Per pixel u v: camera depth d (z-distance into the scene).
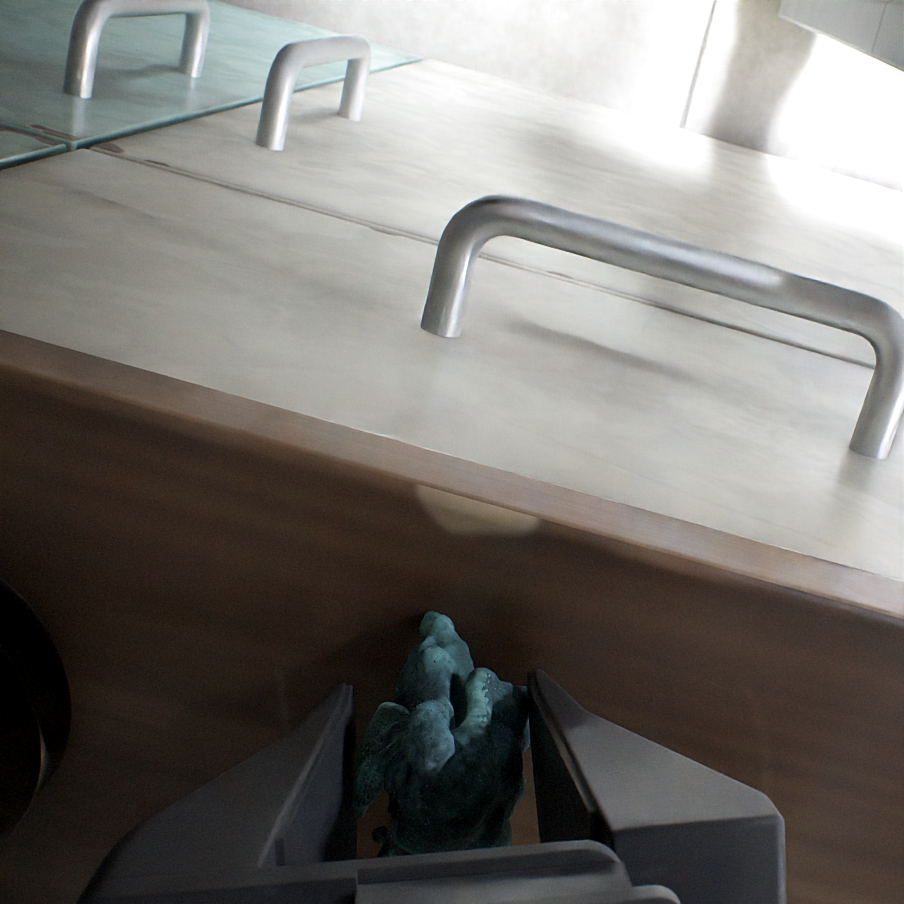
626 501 0.256
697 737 0.239
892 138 0.957
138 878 0.141
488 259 0.412
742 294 0.314
